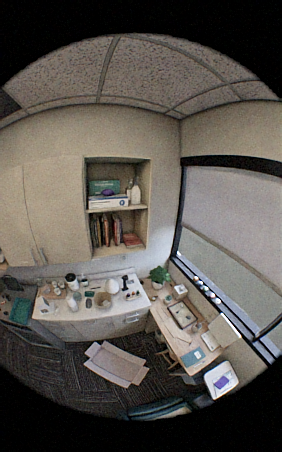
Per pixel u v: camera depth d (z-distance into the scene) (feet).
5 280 2.229
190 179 3.401
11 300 2.023
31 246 1.895
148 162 2.300
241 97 0.611
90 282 3.780
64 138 2.126
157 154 3.099
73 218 2.058
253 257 1.675
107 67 0.660
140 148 2.887
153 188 3.468
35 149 1.917
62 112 1.745
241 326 1.463
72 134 2.158
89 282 3.774
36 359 1.446
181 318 2.887
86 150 2.470
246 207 1.819
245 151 1.362
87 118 2.091
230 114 1.226
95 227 2.718
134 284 3.848
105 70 0.738
